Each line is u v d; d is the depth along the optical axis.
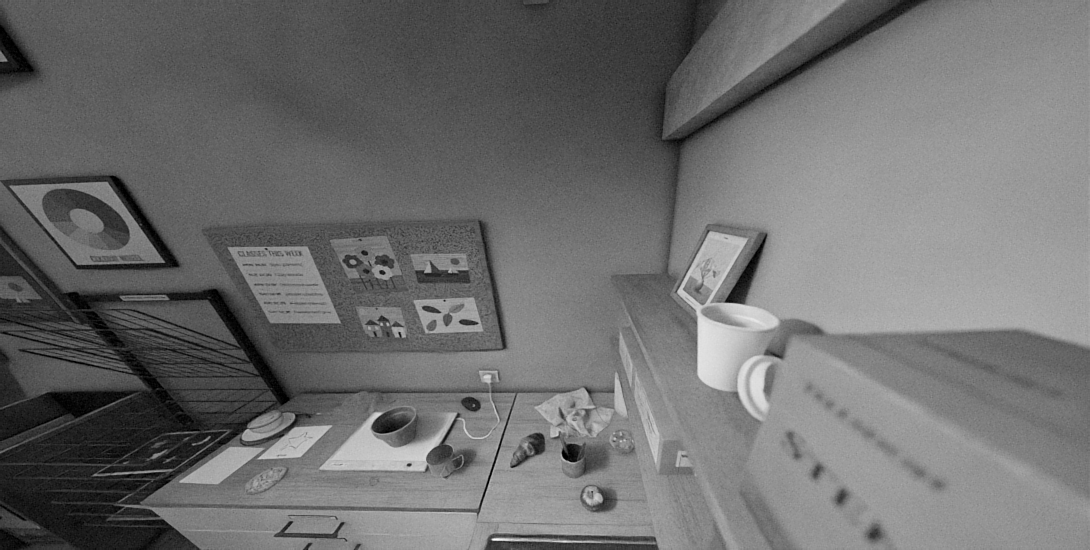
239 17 0.749
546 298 1.085
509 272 1.043
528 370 1.245
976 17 0.218
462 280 1.040
